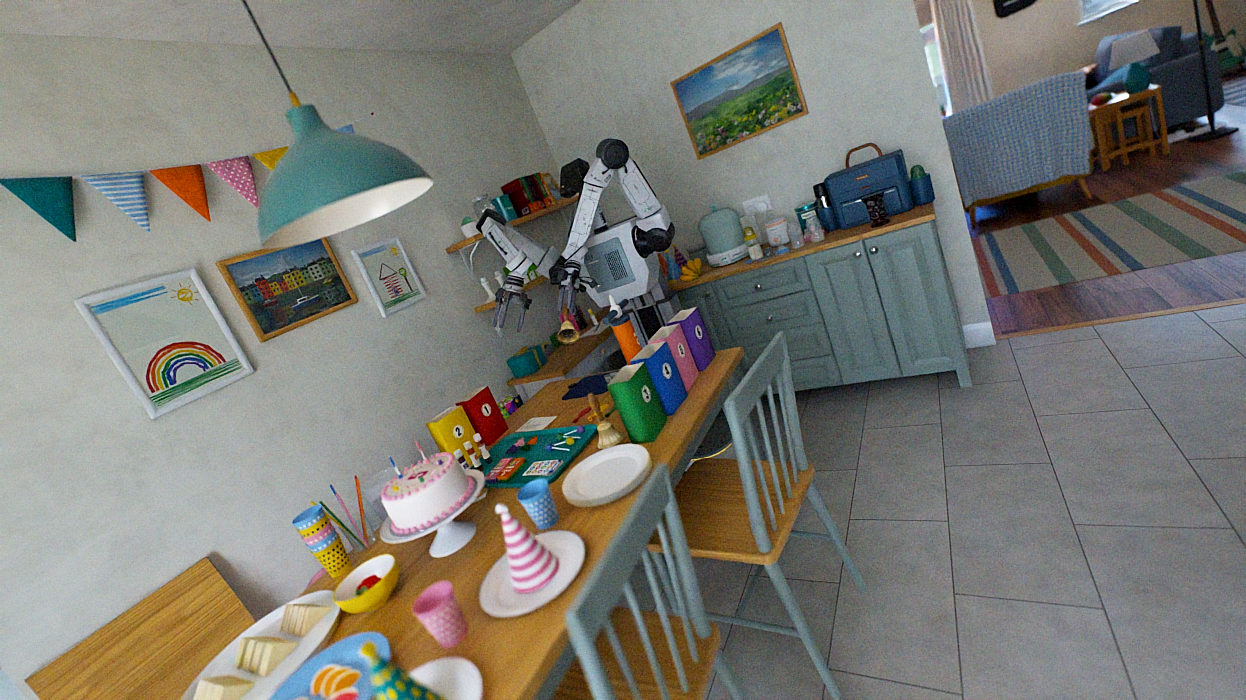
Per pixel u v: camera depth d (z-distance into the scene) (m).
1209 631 1.132
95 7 1.475
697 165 2.908
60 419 1.363
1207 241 2.613
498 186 2.885
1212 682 1.048
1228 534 1.302
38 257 1.392
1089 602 1.284
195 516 1.541
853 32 2.319
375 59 2.392
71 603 1.315
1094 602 1.280
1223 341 1.930
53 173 1.449
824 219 2.485
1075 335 2.324
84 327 1.434
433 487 1.187
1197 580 1.235
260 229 0.974
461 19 2.475
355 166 0.950
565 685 1.118
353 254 2.094
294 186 0.928
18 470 1.290
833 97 2.455
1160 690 1.074
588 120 3.126
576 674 1.133
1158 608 1.214
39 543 1.293
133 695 1.323
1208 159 3.596
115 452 1.432
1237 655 1.069
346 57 2.270
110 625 1.340
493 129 2.945
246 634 1.244
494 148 2.920
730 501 1.484
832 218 2.467
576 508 1.212
